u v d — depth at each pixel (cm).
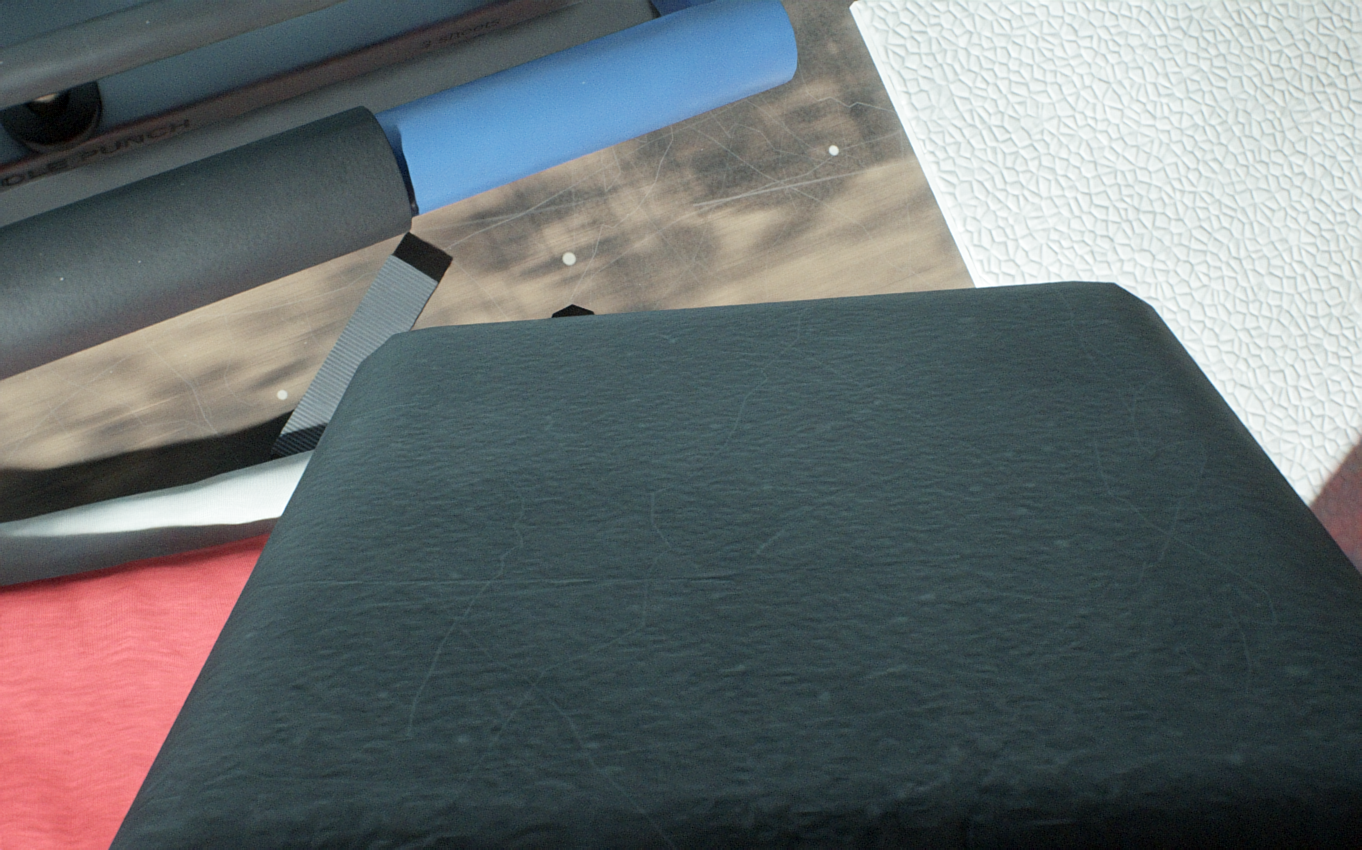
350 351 36.3
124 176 35.5
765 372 5.5
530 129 30.6
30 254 27.6
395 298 36.8
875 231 40.8
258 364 36.4
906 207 41.1
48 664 32.2
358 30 35.3
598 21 38.9
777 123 40.6
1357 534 42.2
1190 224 42.6
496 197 38.5
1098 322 5.7
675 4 33.1
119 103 33.7
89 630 32.3
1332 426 42.6
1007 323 5.7
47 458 34.9
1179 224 42.6
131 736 33.1
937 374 5.4
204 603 32.9
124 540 33.7
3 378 28.3
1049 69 42.5
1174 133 43.0
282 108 36.6
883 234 40.8
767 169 40.3
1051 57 42.5
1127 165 42.5
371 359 6.0
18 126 32.6
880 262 40.6
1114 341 5.5
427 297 37.0
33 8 33.6
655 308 38.9
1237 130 43.6
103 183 35.3
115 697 32.9
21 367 28.3
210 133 36.1
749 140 40.4
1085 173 42.1
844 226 40.6
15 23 33.5
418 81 37.5
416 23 35.6
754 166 40.3
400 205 29.8
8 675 32.0
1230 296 42.5
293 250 29.3
